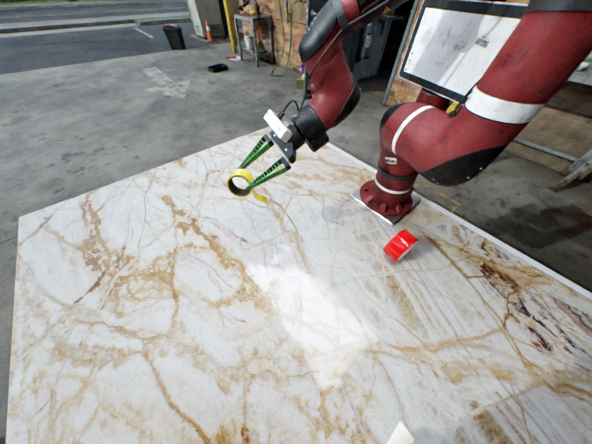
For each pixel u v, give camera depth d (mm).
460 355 497
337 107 480
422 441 404
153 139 2533
